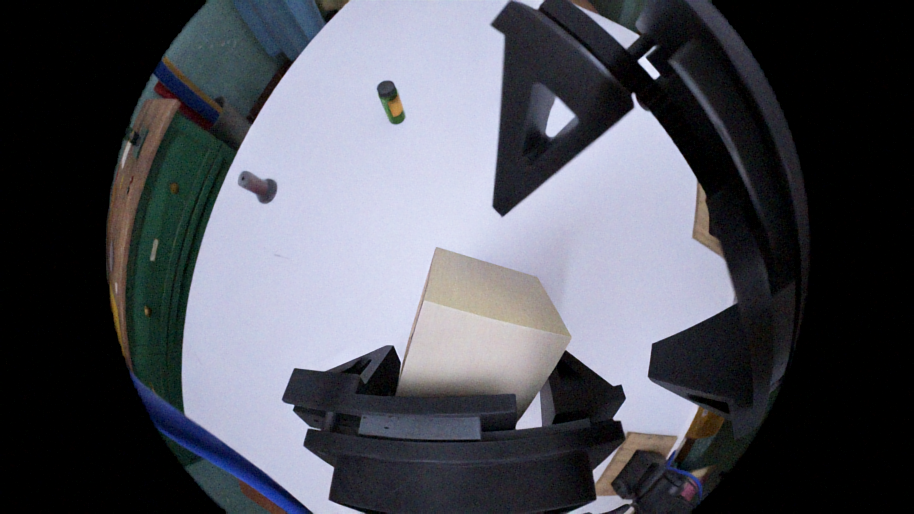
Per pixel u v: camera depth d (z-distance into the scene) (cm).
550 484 6.1
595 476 40.9
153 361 46.9
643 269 46.5
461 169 49.5
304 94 53.0
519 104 5.7
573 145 5.6
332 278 47.4
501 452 7.0
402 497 6.1
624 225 47.7
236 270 47.9
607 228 47.7
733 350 5.7
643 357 44.3
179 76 55.4
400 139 50.5
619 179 48.9
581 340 45.2
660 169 49.1
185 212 58.4
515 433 8.2
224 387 44.4
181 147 48.7
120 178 36.2
